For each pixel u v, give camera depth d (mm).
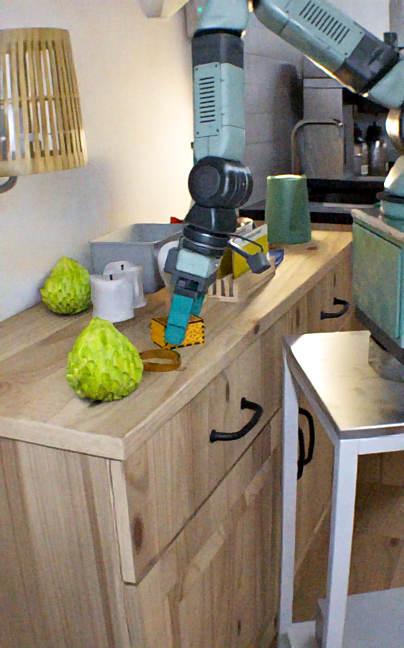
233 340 1094
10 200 1237
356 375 1114
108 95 1502
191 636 1062
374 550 1999
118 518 840
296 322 1437
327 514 1928
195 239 1019
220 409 1084
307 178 2702
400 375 1072
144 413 847
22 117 863
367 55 997
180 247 1150
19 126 863
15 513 908
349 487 959
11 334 1162
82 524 865
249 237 1355
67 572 903
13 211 1249
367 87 1021
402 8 5616
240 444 1185
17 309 1288
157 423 863
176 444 945
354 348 1234
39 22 1243
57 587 921
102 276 1221
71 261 1247
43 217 1336
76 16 1351
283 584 1453
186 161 1899
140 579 882
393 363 1075
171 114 1790
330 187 2677
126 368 861
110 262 1381
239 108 1008
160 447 900
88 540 869
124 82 1558
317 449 1727
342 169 2639
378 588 1825
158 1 1565
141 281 1282
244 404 1166
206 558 1097
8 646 1013
